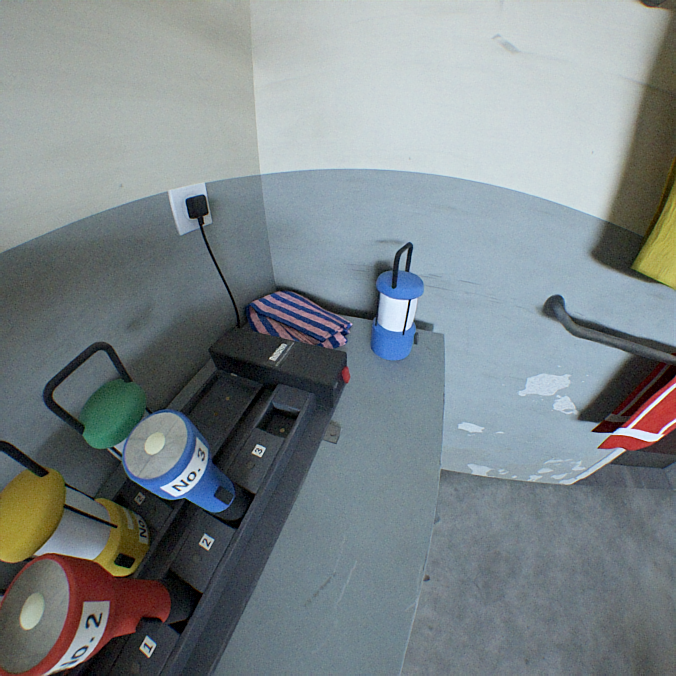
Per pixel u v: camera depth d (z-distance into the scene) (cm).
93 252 21.3
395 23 22.0
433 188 41.4
